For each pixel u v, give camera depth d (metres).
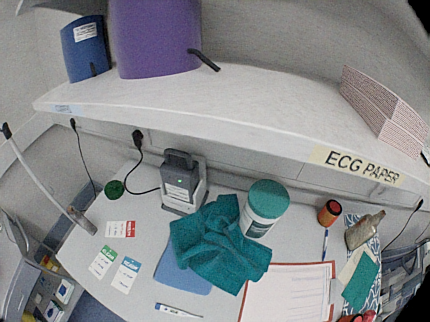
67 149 0.981
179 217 0.501
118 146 0.730
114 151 0.775
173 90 0.153
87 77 0.267
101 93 0.170
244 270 0.348
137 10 0.137
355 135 0.096
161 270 0.357
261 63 0.291
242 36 0.291
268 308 0.263
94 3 0.259
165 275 0.346
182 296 0.313
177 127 0.127
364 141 0.090
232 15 0.265
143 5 0.134
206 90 0.151
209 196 0.562
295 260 0.361
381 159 0.072
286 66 0.297
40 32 0.408
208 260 0.364
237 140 0.115
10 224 0.377
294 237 0.419
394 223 0.356
